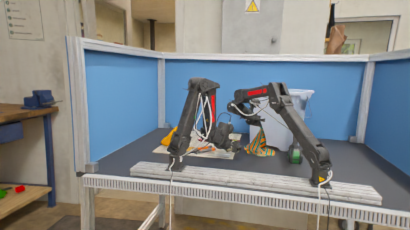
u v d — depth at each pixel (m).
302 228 2.242
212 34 2.107
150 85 1.864
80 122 1.137
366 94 1.747
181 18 2.116
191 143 1.647
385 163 1.418
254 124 1.422
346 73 1.776
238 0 1.896
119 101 1.482
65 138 2.485
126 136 1.582
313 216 2.462
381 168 1.343
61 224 2.248
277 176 1.107
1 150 2.611
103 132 1.356
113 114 1.432
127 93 1.562
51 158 2.452
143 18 6.994
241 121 1.958
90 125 1.253
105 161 1.308
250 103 1.430
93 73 1.253
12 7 2.351
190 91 1.155
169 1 5.079
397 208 0.964
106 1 2.753
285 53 2.038
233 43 1.949
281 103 1.129
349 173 1.256
